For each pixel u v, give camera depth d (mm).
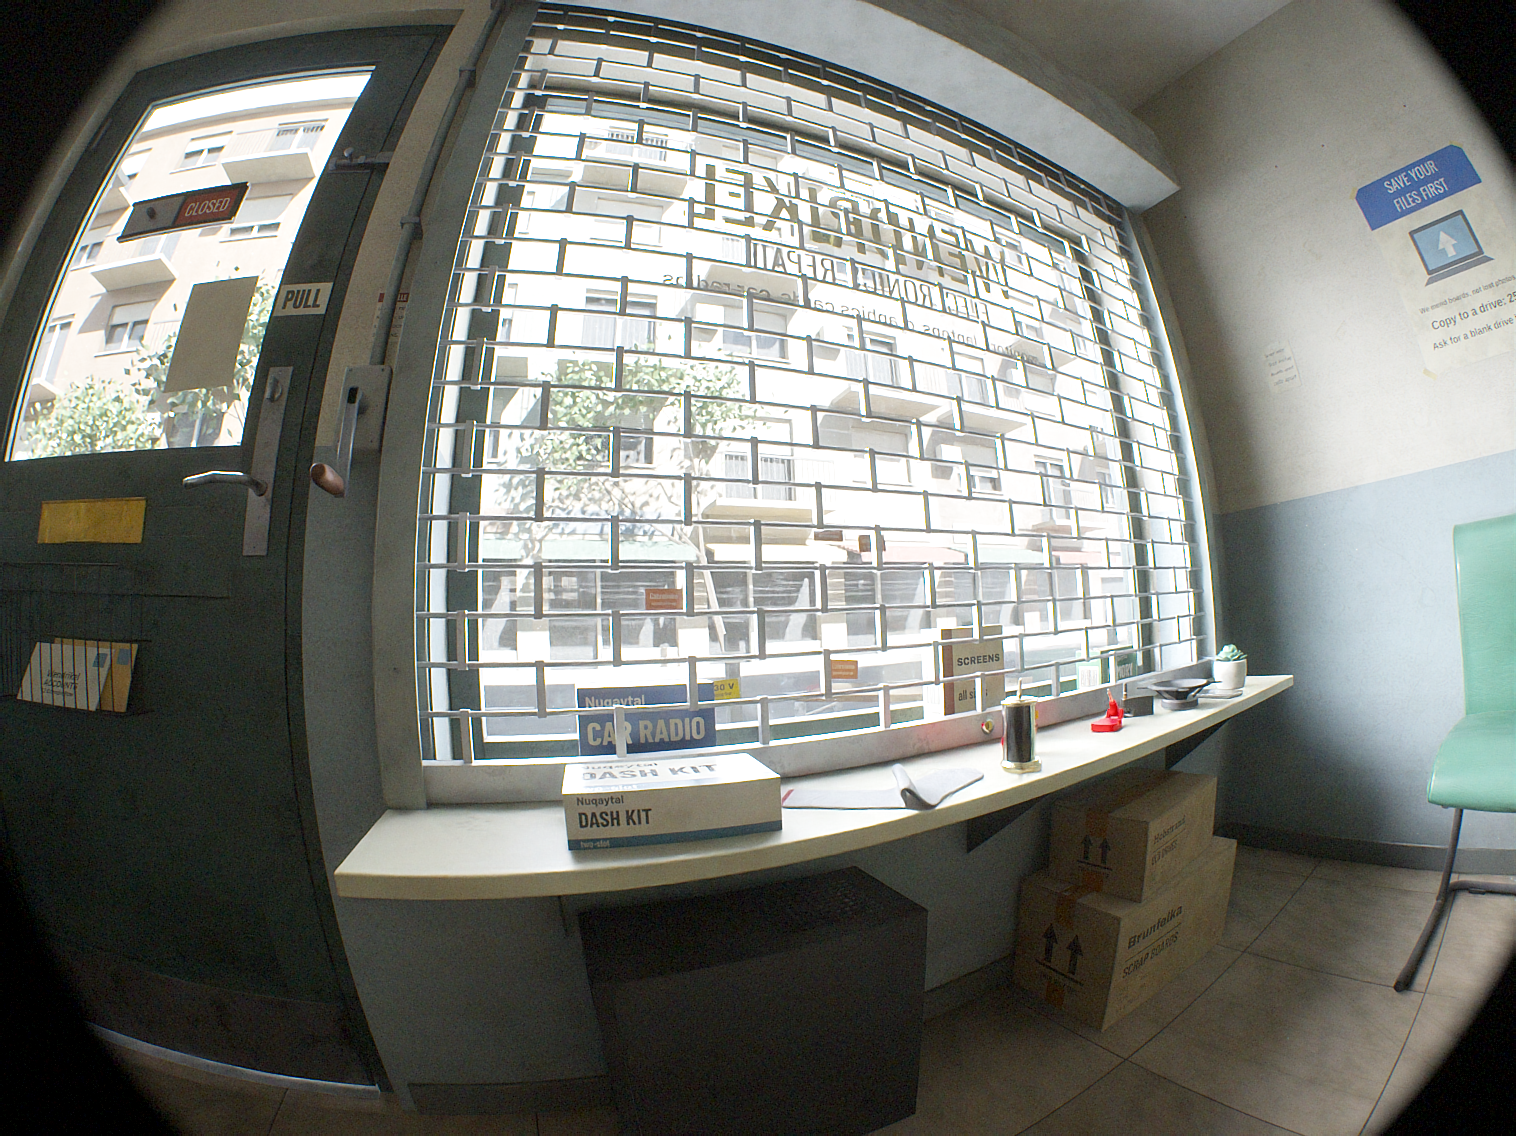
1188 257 1470
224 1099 344
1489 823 564
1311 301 1095
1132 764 1163
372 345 678
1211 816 907
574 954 680
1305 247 1069
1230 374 1400
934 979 894
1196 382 1522
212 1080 367
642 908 682
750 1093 522
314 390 674
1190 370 1528
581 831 504
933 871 919
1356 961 574
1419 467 856
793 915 663
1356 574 1048
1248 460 1370
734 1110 510
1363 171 810
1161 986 774
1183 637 1337
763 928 629
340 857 577
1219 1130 377
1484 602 615
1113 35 1194
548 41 836
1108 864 840
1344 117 794
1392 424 920
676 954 563
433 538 705
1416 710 843
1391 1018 381
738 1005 539
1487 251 531
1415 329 804
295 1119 388
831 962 588
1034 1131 514
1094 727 884
